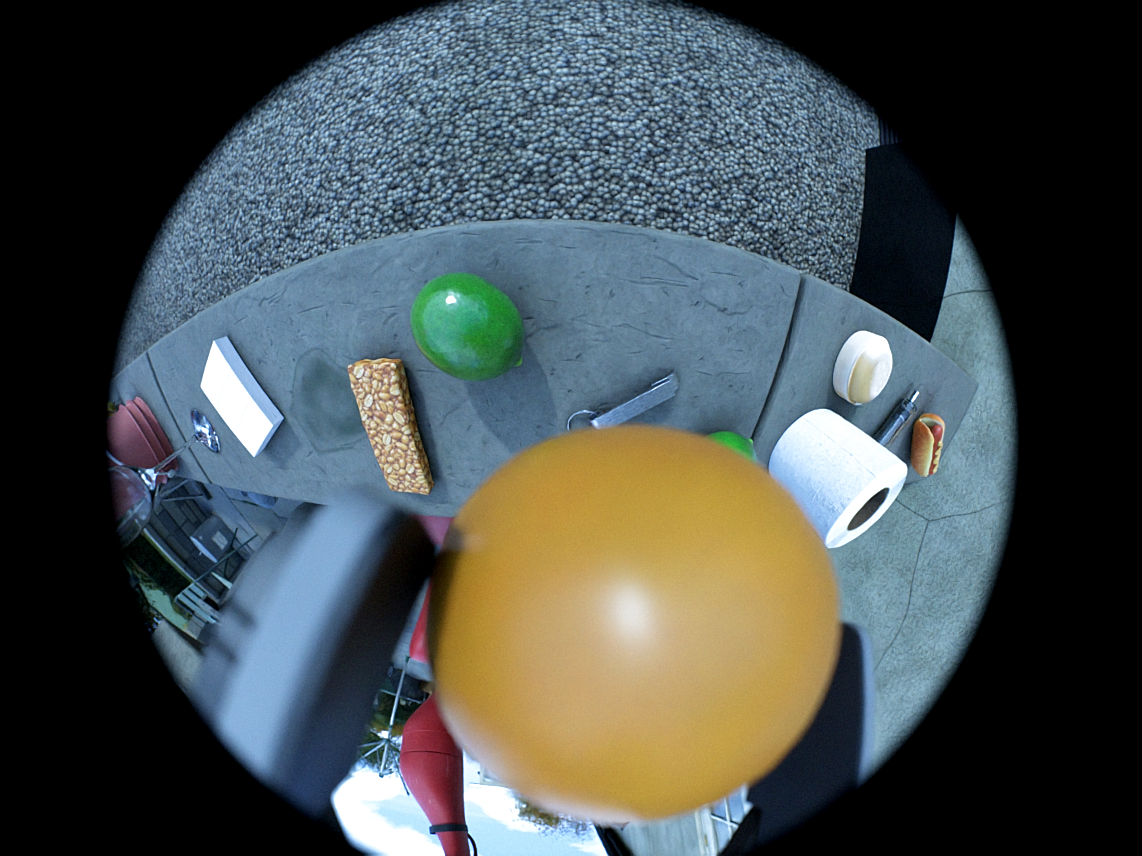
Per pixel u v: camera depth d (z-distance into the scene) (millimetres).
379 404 165
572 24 168
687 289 145
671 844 603
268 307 127
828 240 414
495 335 115
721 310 151
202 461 208
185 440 188
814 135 255
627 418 182
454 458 212
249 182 249
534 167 384
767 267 132
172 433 174
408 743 198
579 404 189
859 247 397
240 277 392
